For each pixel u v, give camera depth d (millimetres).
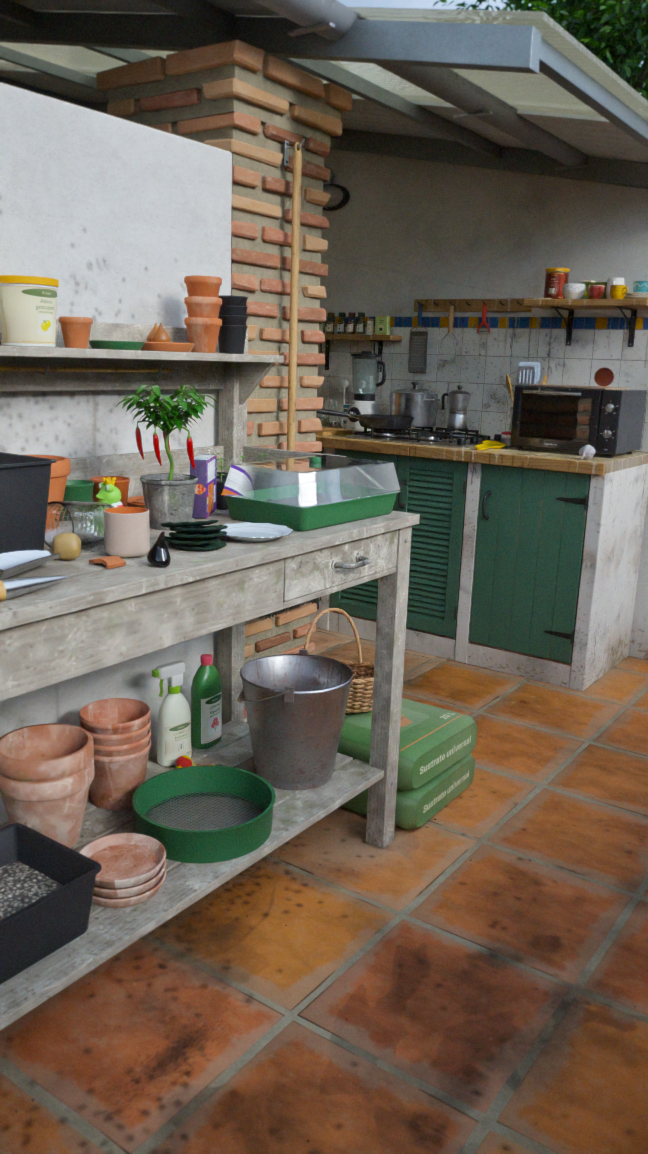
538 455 3485
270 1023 1708
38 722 2100
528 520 3525
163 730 2244
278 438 2684
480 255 4052
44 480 1540
